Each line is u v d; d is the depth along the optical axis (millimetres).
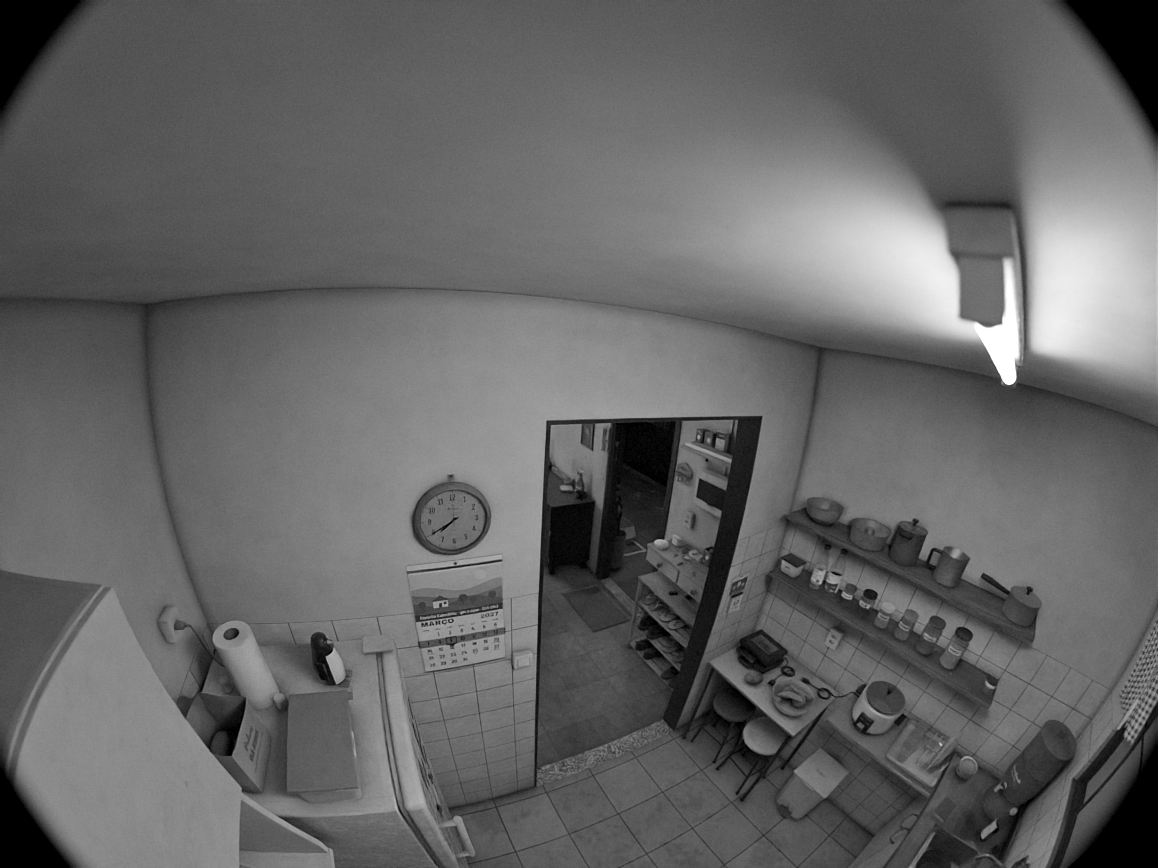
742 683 1656
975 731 753
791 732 1299
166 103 64
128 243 193
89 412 373
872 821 1030
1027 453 789
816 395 1736
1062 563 600
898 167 126
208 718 471
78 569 292
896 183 142
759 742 1525
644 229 350
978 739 722
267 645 827
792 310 720
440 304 926
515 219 344
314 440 862
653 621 2764
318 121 132
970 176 98
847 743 1362
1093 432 511
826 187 179
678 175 215
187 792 186
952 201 129
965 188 110
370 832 481
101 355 401
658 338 1239
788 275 435
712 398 1411
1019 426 820
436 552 1085
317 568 930
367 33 78
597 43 97
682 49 94
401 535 1026
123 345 480
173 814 136
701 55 96
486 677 1285
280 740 558
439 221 345
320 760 499
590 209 305
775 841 1169
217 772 275
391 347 899
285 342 772
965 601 877
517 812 1467
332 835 442
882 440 1414
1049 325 216
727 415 1471
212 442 728
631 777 1731
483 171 228
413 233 384
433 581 1099
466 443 1050
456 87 126
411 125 156
